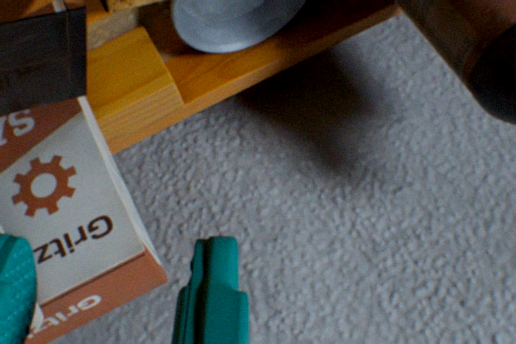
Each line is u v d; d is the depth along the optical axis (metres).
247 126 0.567
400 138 0.541
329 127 0.557
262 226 0.523
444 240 0.501
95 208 0.374
